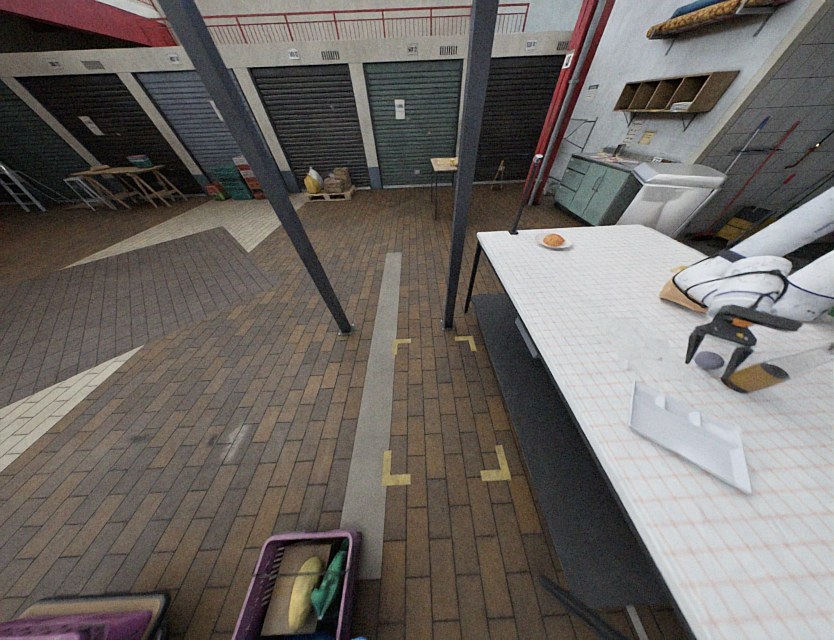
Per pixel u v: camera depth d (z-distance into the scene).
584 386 0.656
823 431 0.549
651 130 2.874
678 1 2.527
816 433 0.547
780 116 2.161
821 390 0.625
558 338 0.792
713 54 2.257
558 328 0.827
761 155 2.421
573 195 3.621
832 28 1.742
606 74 3.494
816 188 2.481
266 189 1.019
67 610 0.779
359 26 7.613
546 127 3.497
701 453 0.517
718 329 0.577
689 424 0.555
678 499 0.465
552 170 4.968
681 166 2.213
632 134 3.124
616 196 2.746
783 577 0.386
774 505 0.453
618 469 0.506
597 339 0.783
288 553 0.897
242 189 4.958
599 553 0.809
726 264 0.678
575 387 0.654
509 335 1.588
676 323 0.827
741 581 0.384
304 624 0.771
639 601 0.729
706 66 2.314
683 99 2.426
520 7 7.434
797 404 0.599
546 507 0.906
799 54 1.844
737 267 0.602
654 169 2.161
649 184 2.092
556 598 0.785
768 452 0.521
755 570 0.392
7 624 0.712
